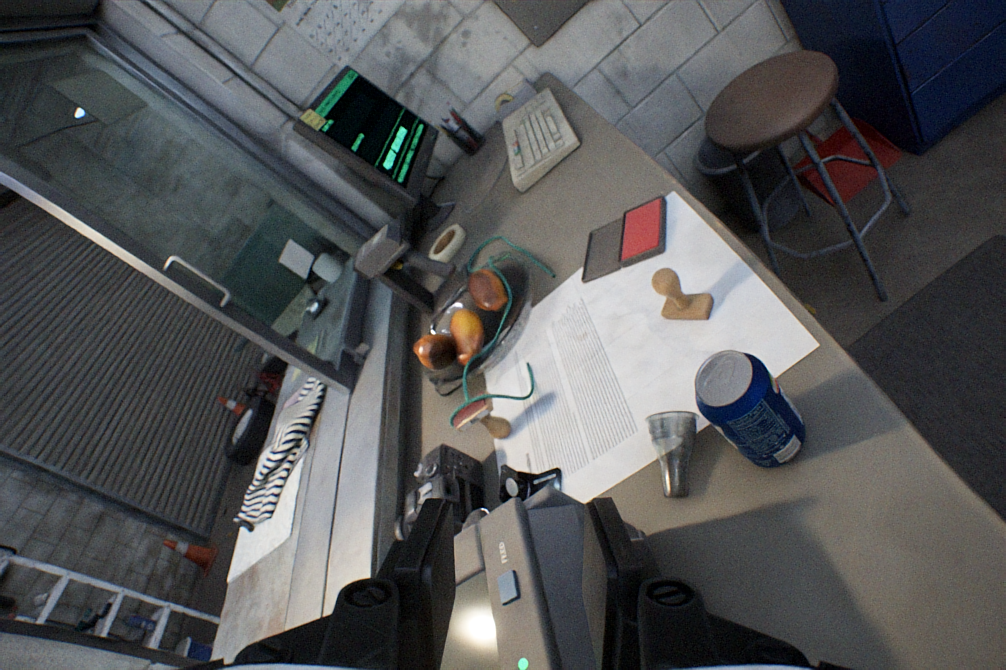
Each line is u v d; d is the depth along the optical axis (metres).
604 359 0.646
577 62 1.540
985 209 1.143
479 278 0.894
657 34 1.499
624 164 0.876
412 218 1.660
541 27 1.447
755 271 0.539
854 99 1.479
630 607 0.092
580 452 0.587
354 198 1.490
